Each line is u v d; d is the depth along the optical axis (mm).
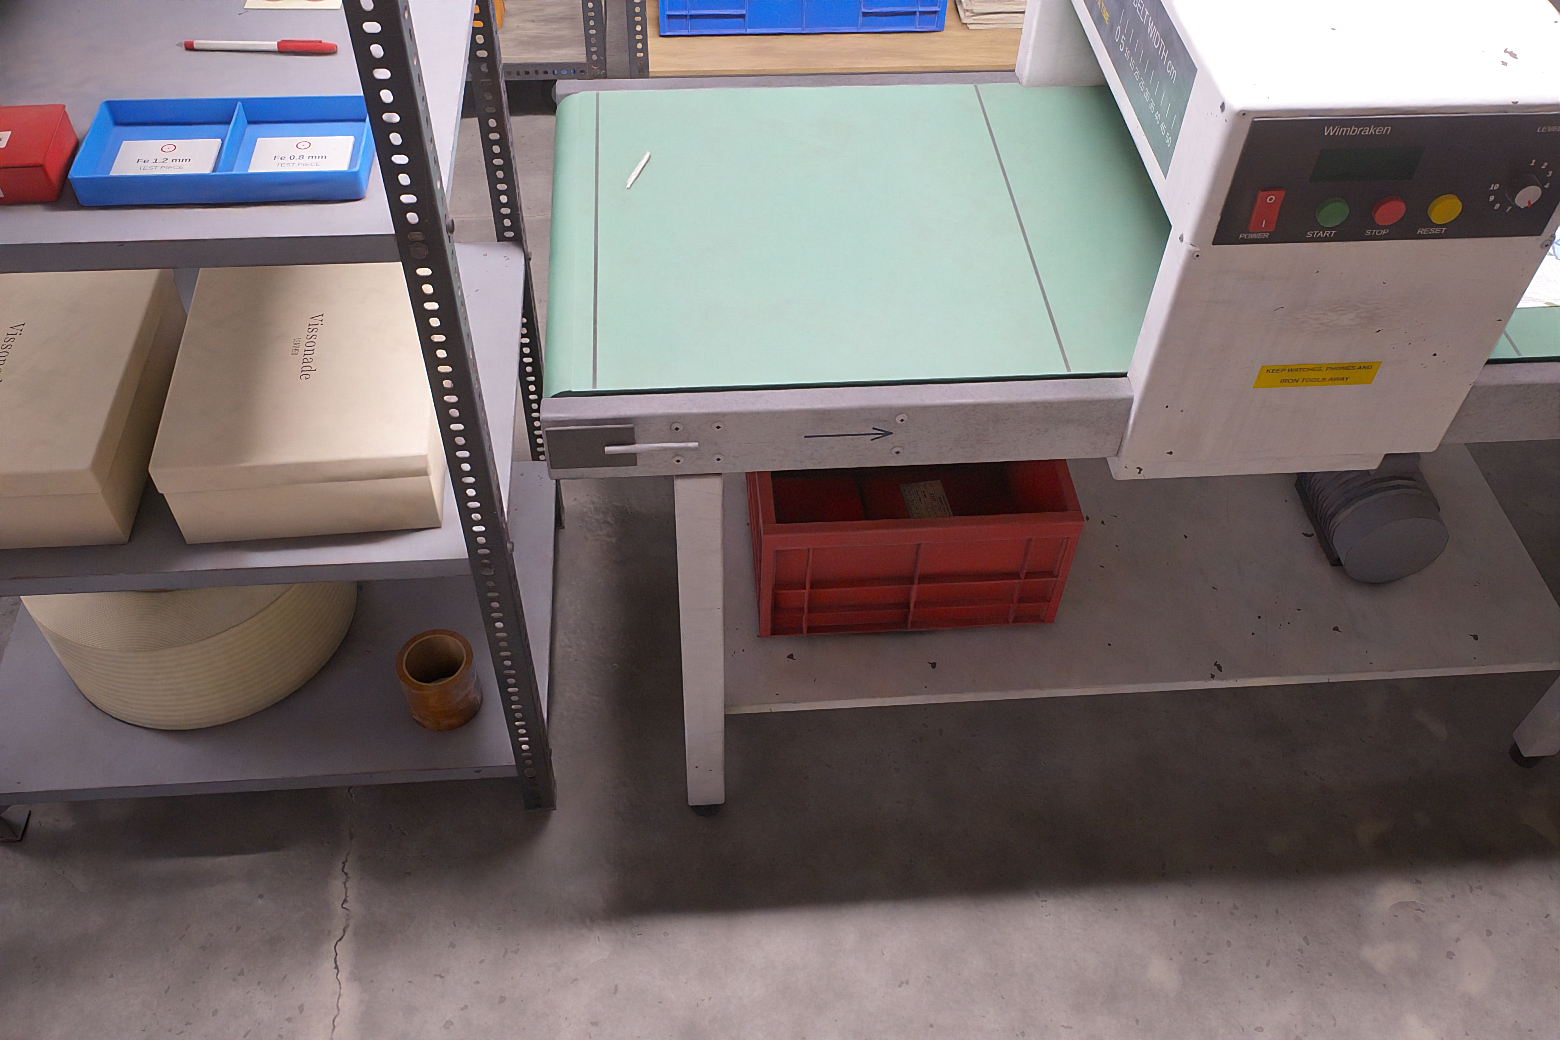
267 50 1315
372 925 1758
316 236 1131
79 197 1140
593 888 1800
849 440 1338
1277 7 1167
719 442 1325
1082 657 1800
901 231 1485
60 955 1720
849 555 1702
